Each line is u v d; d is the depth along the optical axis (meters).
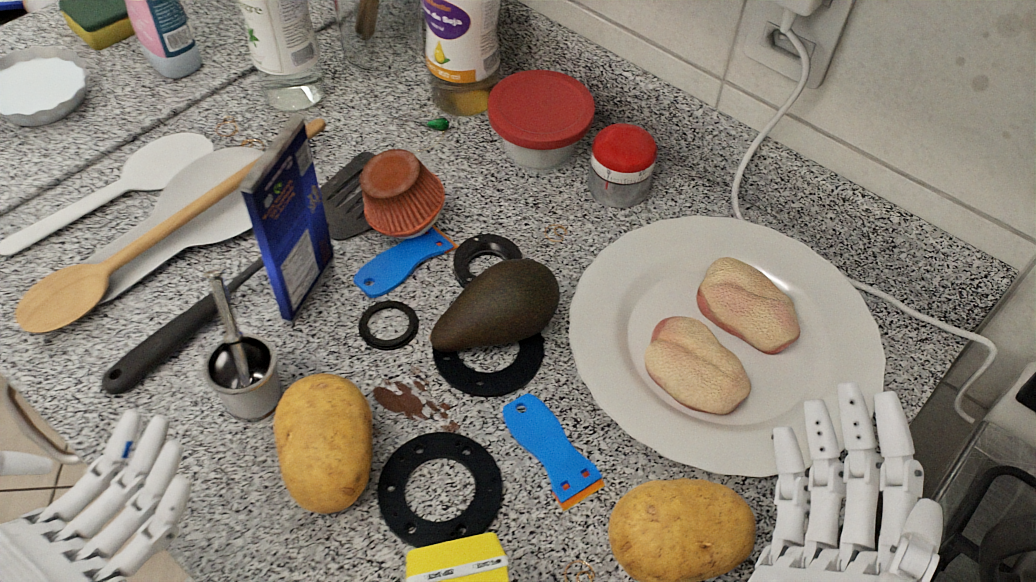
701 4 0.778
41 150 0.876
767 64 0.759
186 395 0.712
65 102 0.885
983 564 0.552
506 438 0.695
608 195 0.836
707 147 0.848
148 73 0.951
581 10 0.881
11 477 1.626
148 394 0.712
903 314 0.780
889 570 0.340
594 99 0.916
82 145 0.871
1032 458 0.720
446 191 0.857
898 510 0.398
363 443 0.633
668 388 0.696
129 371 0.707
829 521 0.427
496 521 0.653
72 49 0.972
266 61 0.867
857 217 0.777
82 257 0.796
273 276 0.703
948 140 0.698
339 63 0.971
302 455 0.614
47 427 1.689
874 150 0.749
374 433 0.695
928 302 0.782
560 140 0.825
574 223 0.836
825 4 0.688
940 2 0.637
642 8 0.826
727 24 0.772
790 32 0.705
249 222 0.816
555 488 0.663
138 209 0.832
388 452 0.685
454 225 0.831
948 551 0.646
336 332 0.753
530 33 0.922
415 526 0.646
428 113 0.925
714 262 0.770
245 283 0.782
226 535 0.642
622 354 0.727
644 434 0.674
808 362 0.736
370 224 0.793
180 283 0.781
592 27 0.885
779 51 0.744
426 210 0.778
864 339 0.735
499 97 0.858
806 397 0.712
